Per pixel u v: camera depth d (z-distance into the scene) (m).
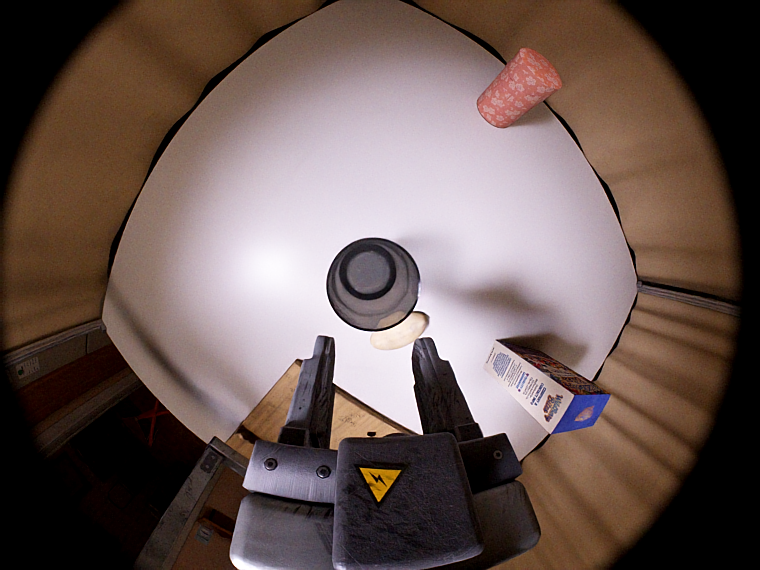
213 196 0.309
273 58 0.273
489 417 0.392
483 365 0.371
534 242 0.344
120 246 0.304
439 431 0.080
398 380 0.365
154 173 0.291
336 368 0.357
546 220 0.339
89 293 0.257
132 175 0.252
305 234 0.327
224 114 0.287
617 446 0.214
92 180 0.161
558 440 0.389
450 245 0.338
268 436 0.355
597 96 0.184
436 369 0.111
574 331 0.377
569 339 0.379
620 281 0.372
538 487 0.328
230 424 0.369
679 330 0.189
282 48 0.270
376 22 0.267
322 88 0.292
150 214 0.303
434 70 0.292
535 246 0.345
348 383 0.362
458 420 0.081
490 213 0.334
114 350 0.765
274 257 0.329
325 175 0.316
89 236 0.220
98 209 0.211
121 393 0.796
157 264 0.318
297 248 0.329
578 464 0.281
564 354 0.384
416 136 0.312
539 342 0.373
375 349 0.355
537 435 0.419
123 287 0.317
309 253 0.331
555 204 0.336
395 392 0.369
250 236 0.323
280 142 0.304
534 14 0.129
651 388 0.210
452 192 0.327
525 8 0.130
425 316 0.352
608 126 0.213
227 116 0.288
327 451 0.060
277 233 0.324
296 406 0.086
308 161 0.311
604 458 0.223
